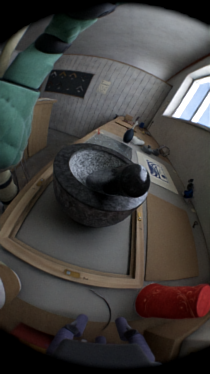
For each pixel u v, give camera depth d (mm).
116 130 757
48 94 1576
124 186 70
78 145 171
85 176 206
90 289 106
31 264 86
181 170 646
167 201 360
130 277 138
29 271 83
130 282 125
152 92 1523
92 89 1585
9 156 190
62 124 2145
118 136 651
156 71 1670
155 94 1541
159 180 441
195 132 586
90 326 53
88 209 107
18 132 183
